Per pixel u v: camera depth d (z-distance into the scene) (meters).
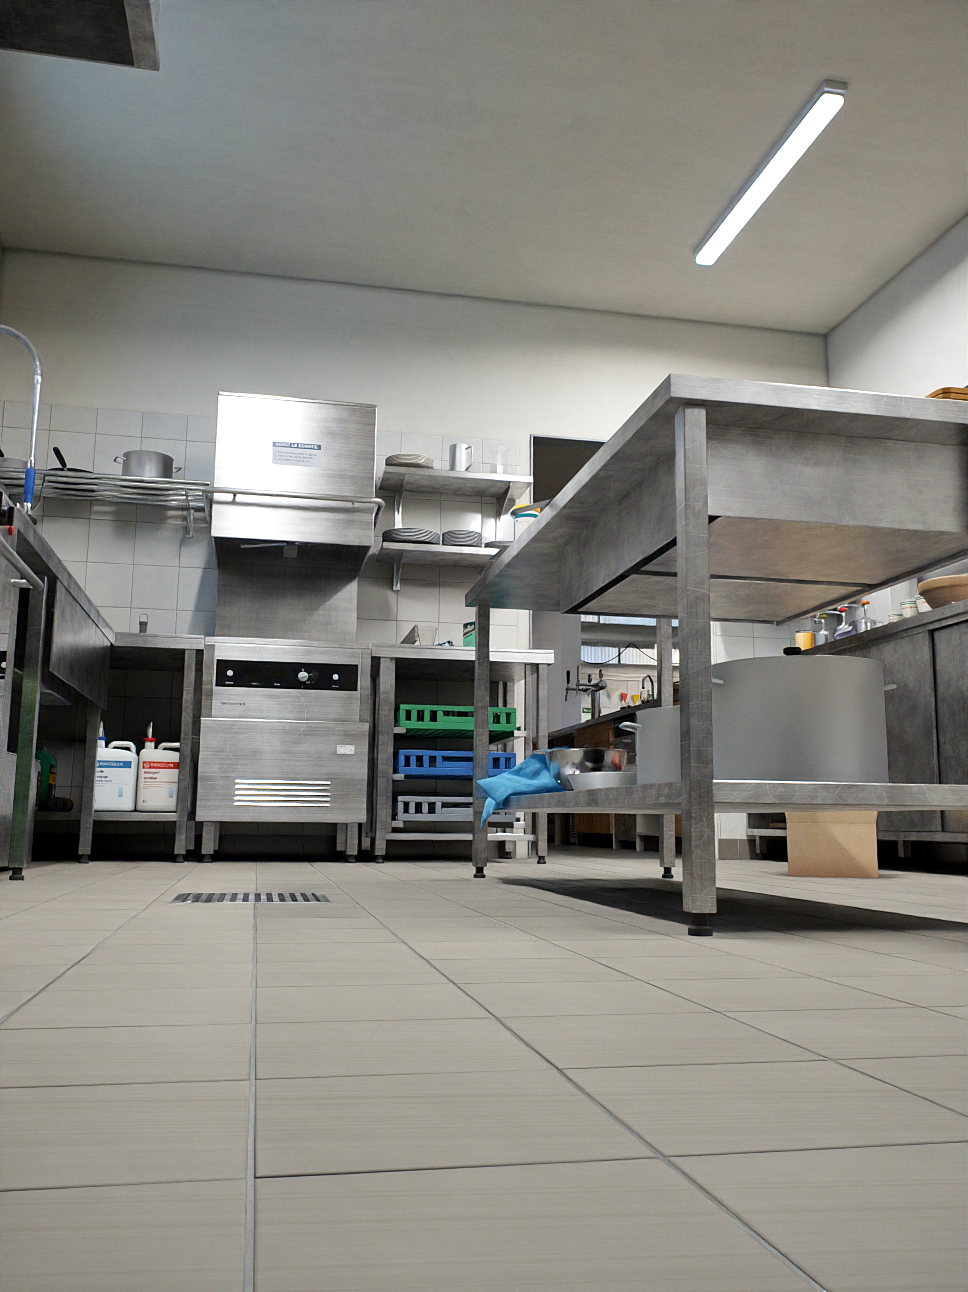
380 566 5.308
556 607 3.496
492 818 4.611
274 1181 0.512
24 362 5.122
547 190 4.665
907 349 5.229
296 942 1.517
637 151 4.387
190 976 1.179
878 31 3.711
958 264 4.864
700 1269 0.416
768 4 3.594
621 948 1.488
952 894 2.781
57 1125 0.601
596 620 18.088
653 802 1.846
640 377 5.746
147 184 4.653
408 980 1.166
